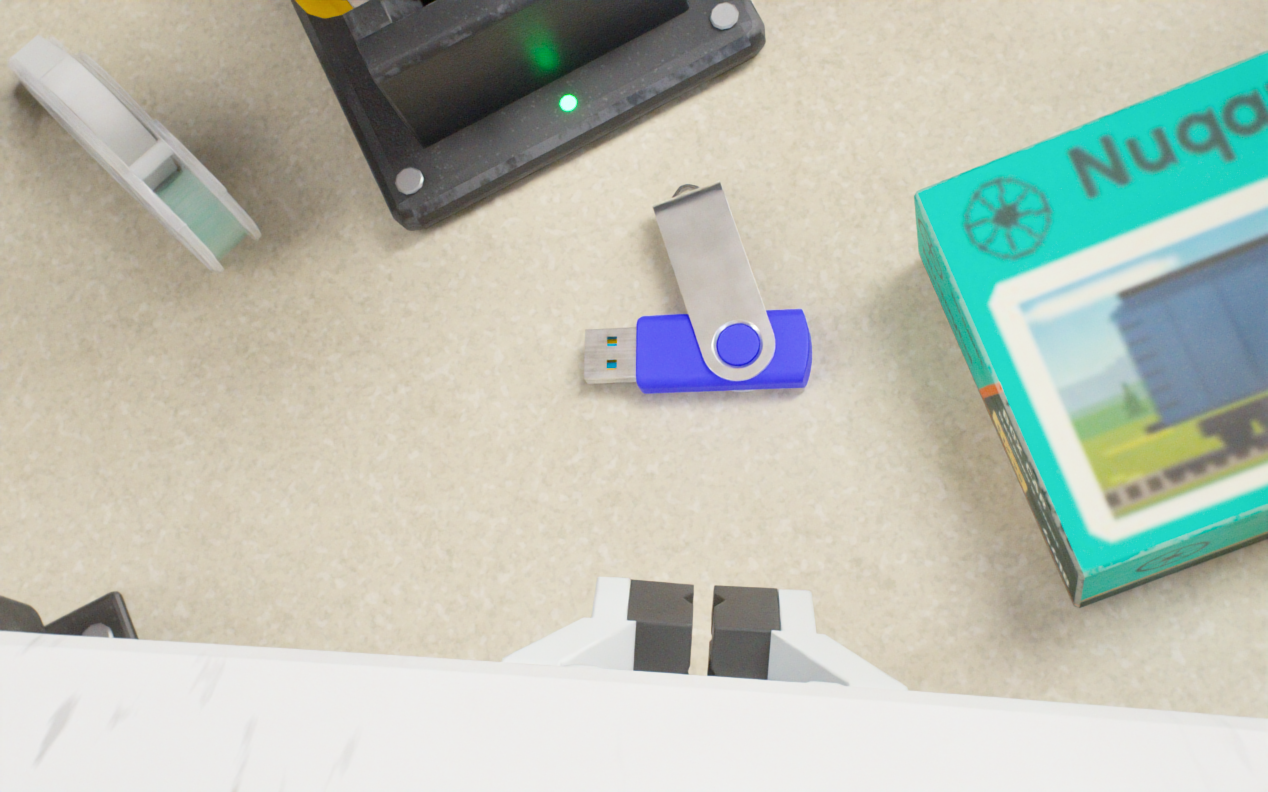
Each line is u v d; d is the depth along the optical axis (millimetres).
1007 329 386
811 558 420
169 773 206
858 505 422
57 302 472
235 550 446
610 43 447
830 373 431
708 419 434
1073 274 386
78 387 465
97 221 477
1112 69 439
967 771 215
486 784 206
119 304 469
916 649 411
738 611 272
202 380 459
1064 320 384
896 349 430
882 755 217
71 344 468
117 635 441
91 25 493
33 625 424
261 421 454
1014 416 380
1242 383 374
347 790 204
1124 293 383
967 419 423
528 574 431
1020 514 415
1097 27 443
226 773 206
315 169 470
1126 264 385
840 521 421
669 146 454
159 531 450
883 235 438
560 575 430
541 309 449
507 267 453
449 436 444
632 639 267
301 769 207
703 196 438
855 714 225
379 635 433
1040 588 410
